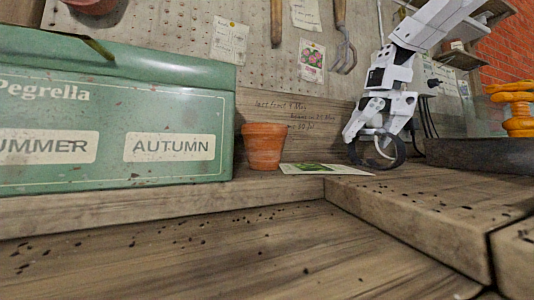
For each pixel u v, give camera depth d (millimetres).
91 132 112
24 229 95
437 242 81
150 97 128
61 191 104
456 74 614
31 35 108
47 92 107
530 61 1091
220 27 303
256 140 192
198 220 123
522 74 999
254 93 300
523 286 59
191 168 131
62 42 113
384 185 137
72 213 103
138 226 113
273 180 153
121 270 75
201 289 66
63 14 225
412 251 91
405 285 69
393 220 102
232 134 148
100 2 211
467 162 233
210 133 140
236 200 139
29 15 206
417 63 465
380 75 215
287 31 358
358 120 241
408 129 414
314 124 339
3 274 72
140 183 118
